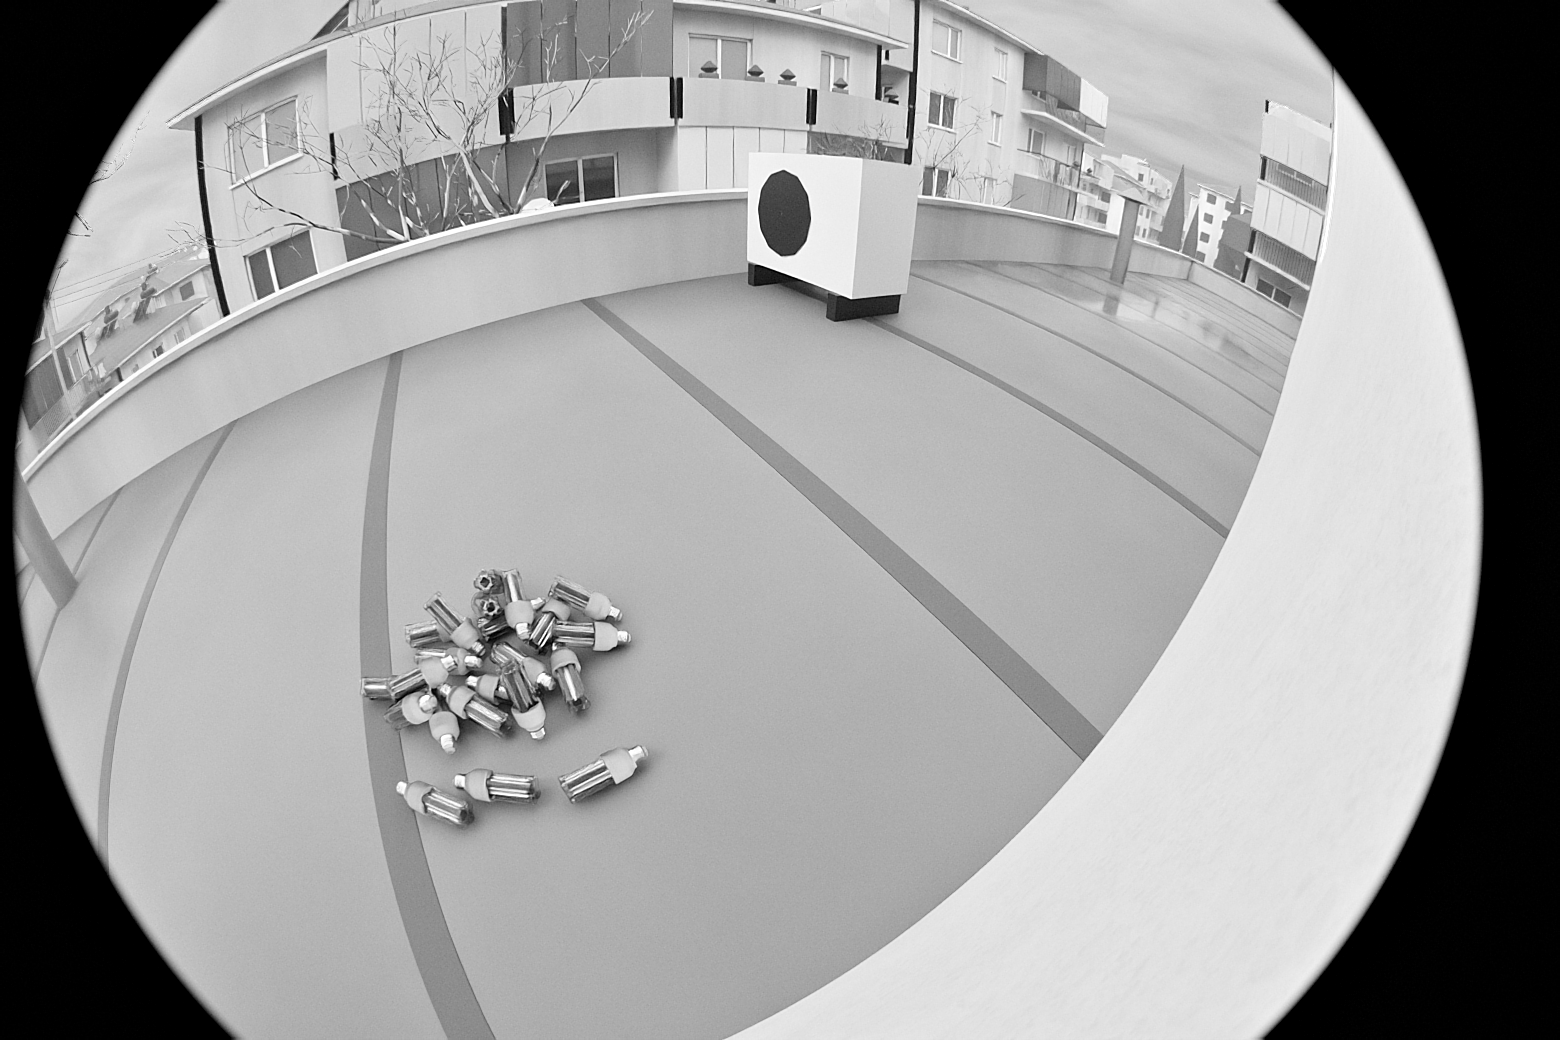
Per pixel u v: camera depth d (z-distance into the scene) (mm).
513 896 502
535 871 536
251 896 358
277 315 1552
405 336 2018
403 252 1765
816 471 1245
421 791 558
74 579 682
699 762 686
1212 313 4301
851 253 1917
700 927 497
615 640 816
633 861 564
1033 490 1206
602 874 545
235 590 850
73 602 629
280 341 1623
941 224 3346
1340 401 222
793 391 1579
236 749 553
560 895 514
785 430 1393
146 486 1215
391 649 795
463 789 591
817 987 432
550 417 1452
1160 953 62
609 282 2456
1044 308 2704
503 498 1151
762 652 841
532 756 673
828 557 1018
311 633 795
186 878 306
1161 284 5140
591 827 597
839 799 641
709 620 892
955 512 1132
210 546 961
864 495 1175
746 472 1237
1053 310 2700
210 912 288
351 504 1126
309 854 462
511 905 491
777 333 1989
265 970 269
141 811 340
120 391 1032
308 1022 237
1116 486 1235
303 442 1401
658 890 534
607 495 1163
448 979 384
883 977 291
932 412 1505
